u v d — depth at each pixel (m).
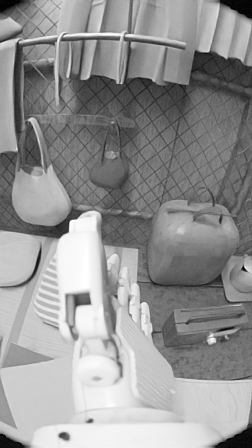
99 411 0.059
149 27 0.378
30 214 0.782
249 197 0.838
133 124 0.638
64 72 0.457
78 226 0.111
